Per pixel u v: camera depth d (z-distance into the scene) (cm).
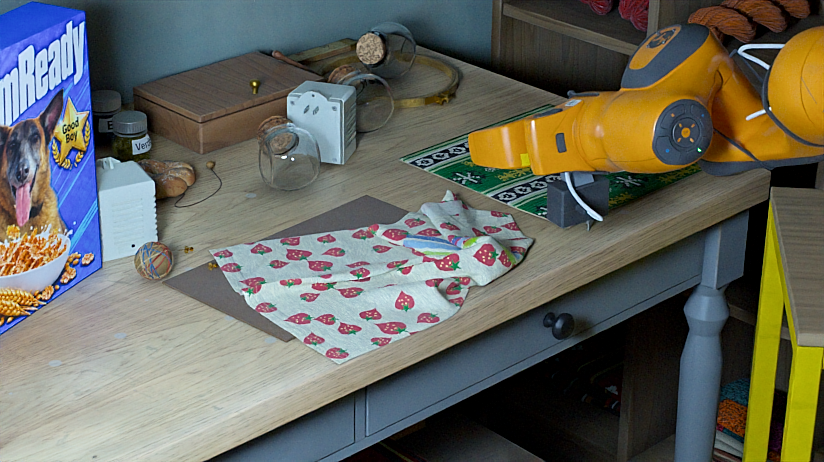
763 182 239.0
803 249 213.5
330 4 278.5
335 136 237.3
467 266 207.5
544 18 290.3
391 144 246.4
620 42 280.1
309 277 205.1
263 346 195.0
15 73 189.6
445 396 211.9
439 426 253.6
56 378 188.2
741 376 324.0
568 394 324.1
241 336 196.9
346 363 192.1
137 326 198.7
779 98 175.9
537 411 319.9
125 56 253.9
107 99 242.6
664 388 307.1
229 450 189.1
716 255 240.4
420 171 238.2
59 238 202.7
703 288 244.7
